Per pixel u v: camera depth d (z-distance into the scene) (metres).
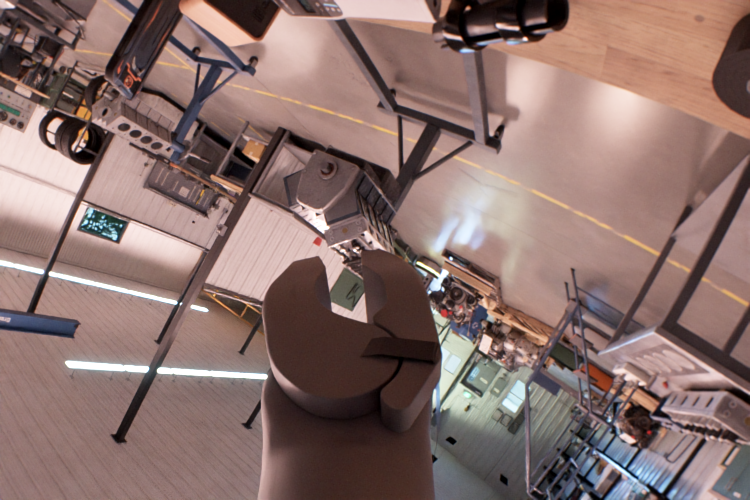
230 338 14.074
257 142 5.296
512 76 1.588
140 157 7.127
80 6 2.898
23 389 5.733
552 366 11.207
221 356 11.851
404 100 2.462
